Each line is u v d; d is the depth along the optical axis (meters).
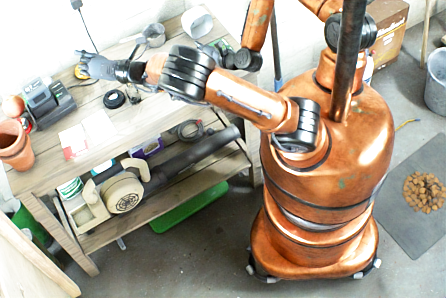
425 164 2.312
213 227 2.241
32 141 1.586
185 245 2.203
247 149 2.106
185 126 2.286
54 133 1.596
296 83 1.434
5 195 2.058
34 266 1.734
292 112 1.097
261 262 1.880
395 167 2.320
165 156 2.207
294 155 1.238
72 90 1.690
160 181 2.047
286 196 1.476
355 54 1.129
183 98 0.991
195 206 2.274
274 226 1.713
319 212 1.455
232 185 2.349
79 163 1.541
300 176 1.321
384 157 1.327
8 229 1.516
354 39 1.084
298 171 1.316
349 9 1.017
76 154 1.540
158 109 1.612
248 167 2.236
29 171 1.522
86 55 1.262
